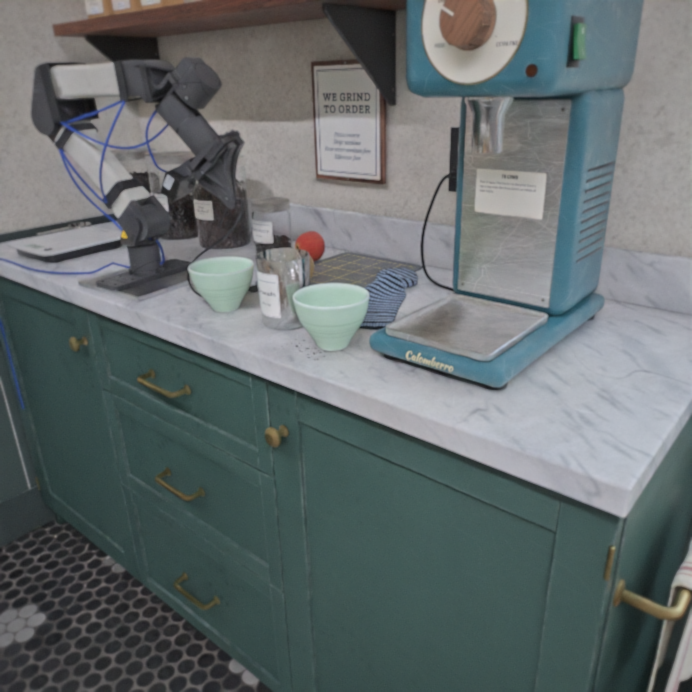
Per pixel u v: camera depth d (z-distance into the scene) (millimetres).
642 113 984
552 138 813
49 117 1162
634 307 1052
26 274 1361
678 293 1012
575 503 659
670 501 868
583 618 700
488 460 691
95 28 1447
